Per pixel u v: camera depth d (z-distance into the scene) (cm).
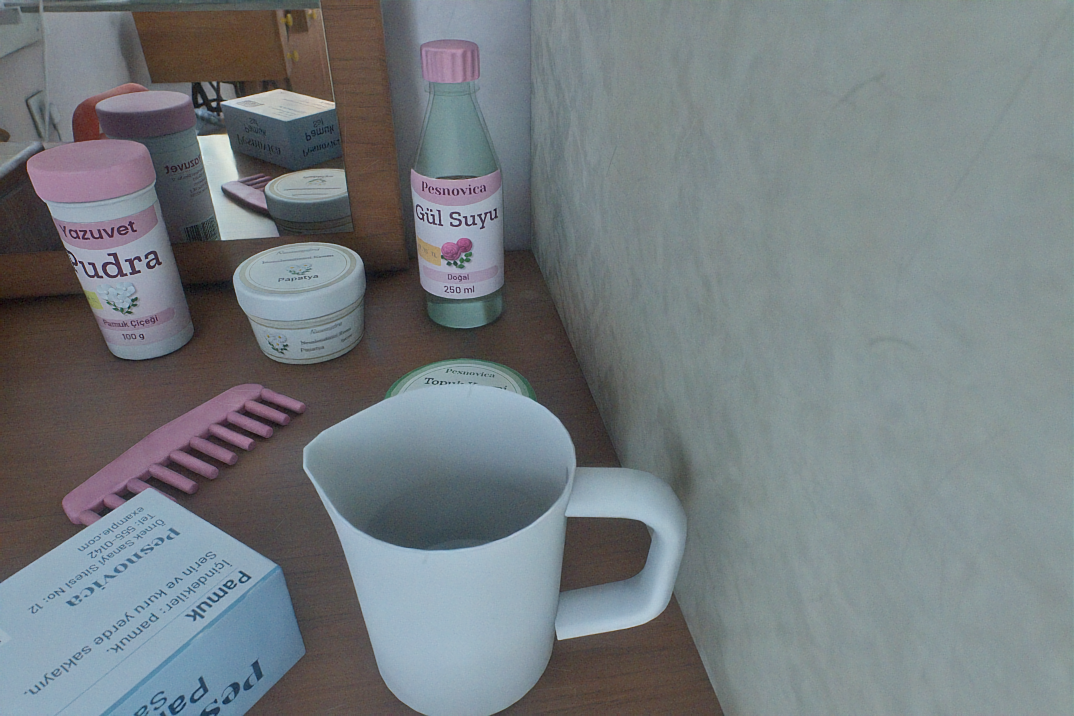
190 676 22.7
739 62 19.8
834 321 16.5
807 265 17.4
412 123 52.9
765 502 20.9
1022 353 11.4
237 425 38.7
